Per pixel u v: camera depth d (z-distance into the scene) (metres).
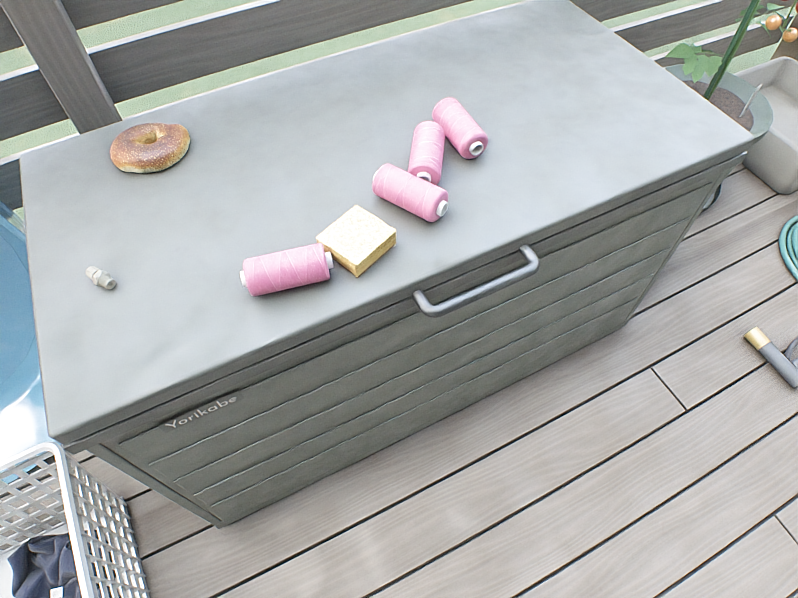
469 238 0.617
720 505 0.962
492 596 0.888
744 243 1.319
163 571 0.916
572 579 0.899
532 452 1.029
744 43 1.578
